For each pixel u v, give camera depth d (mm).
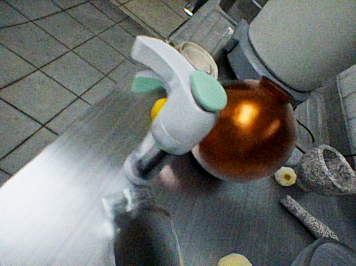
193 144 214
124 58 1680
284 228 447
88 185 300
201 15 718
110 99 386
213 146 315
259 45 566
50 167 288
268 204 457
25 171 272
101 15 1783
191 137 198
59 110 1230
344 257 397
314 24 462
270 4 545
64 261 250
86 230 274
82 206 285
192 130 190
